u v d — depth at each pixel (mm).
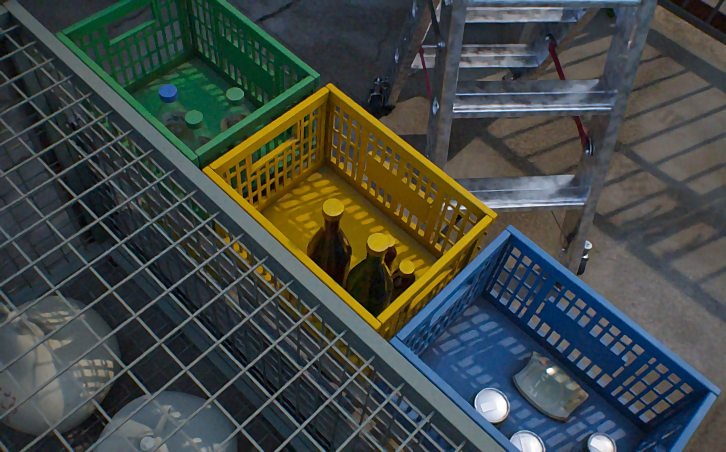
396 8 2428
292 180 1389
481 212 1158
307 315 894
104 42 1363
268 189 1336
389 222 1393
